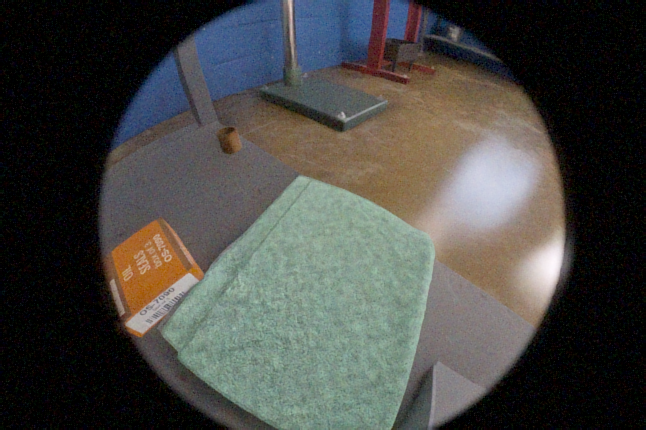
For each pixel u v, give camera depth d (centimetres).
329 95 109.3
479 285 48.7
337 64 179.6
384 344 18.3
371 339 18.6
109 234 25.9
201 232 27.0
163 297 18.3
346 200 30.1
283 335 18.7
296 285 21.8
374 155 83.1
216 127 45.9
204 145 40.9
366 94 112.3
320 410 14.9
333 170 76.1
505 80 218.1
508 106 141.1
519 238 58.3
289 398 15.4
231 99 120.8
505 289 47.8
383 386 16.0
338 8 141.9
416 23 157.8
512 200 69.3
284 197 30.8
